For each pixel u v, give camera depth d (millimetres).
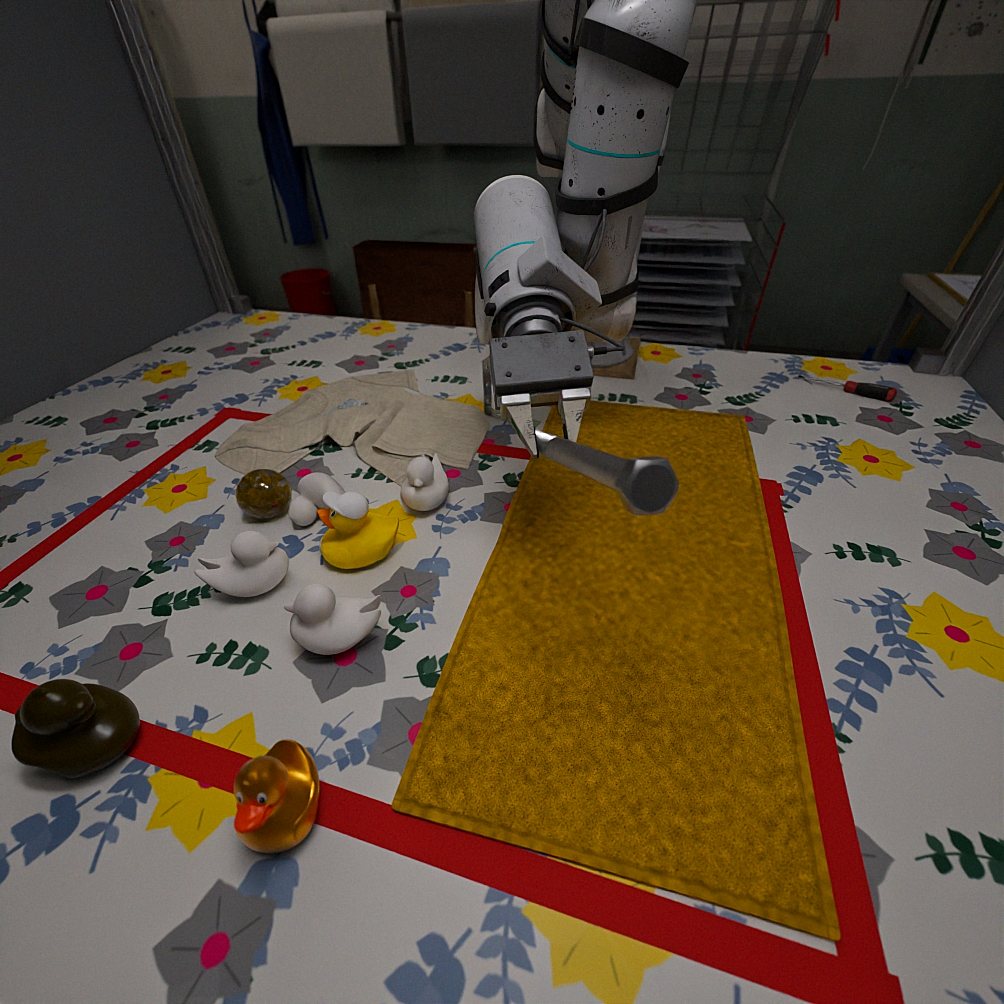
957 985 318
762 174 2046
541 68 683
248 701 478
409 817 398
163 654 520
